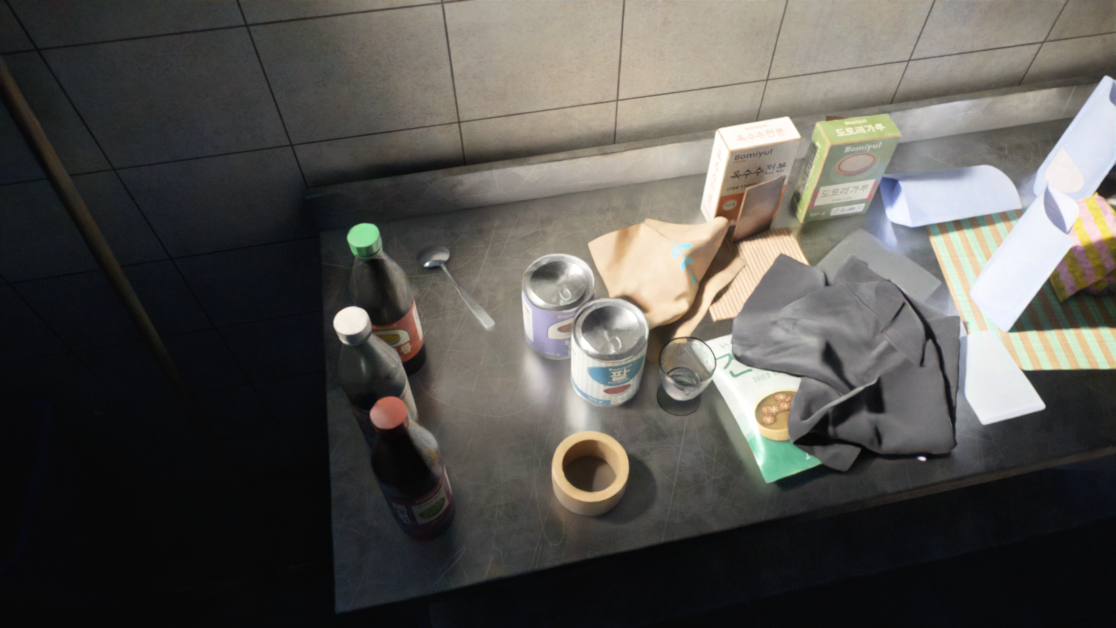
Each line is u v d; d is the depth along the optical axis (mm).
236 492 1519
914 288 1193
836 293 1152
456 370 1099
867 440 1000
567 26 1090
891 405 1060
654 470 1012
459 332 1137
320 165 1191
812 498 992
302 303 1439
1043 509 1637
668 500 988
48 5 914
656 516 975
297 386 1649
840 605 1742
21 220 1152
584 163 1254
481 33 1069
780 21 1163
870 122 1160
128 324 1381
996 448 1035
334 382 1085
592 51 1133
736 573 1552
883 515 1626
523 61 1121
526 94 1169
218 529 1830
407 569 934
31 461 1566
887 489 1000
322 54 1042
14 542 1591
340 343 1124
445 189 1233
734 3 1120
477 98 1155
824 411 983
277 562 1698
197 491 1885
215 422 1690
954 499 1649
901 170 1345
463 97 1148
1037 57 1343
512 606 1511
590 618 1499
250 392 1629
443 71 1105
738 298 1174
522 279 1046
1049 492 1660
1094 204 1204
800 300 1152
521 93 1165
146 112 1054
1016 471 1038
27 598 1397
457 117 1175
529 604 1513
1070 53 1353
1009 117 1392
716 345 1101
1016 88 1354
